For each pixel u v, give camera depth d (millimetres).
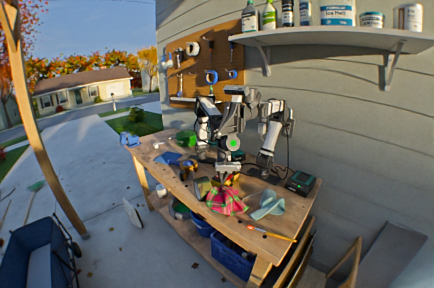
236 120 522
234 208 673
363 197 664
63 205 1102
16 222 1200
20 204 1513
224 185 721
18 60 597
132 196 2039
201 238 1213
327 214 860
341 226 795
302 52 708
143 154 1219
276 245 492
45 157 932
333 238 850
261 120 978
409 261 426
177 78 1515
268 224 587
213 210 666
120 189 2169
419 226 417
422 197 408
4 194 1613
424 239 386
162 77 1762
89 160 3036
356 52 516
